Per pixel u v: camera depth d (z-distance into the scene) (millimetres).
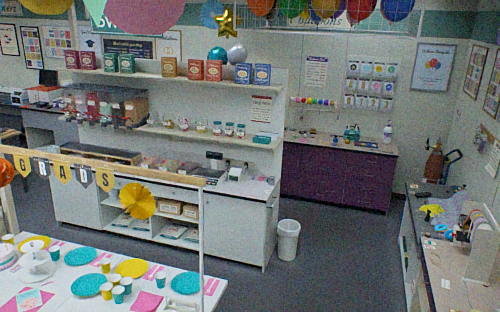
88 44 6234
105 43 6123
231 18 4742
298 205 5232
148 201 2091
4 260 2654
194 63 3707
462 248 2818
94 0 646
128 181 3975
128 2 1550
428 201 3696
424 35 4730
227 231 3797
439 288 2391
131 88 4176
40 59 6626
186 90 4052
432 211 3469
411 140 5184
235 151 4110
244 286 3653
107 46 6130
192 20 5575
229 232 3793
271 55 5389
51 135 7017
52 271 2644
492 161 3266
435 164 4281
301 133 5386
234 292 3570
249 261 3834
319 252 4216
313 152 5016
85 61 4115
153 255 4064
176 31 5691
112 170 2105
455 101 4865
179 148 4314
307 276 3823
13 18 6530
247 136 3898
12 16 6523
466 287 2408
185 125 3930
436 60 4772
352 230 4671
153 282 2586
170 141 4321
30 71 6789
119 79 4260
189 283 2588
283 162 5193
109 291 2384
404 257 3970
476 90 4038
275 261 4036
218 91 3944
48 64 6619
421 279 3047
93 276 2597
